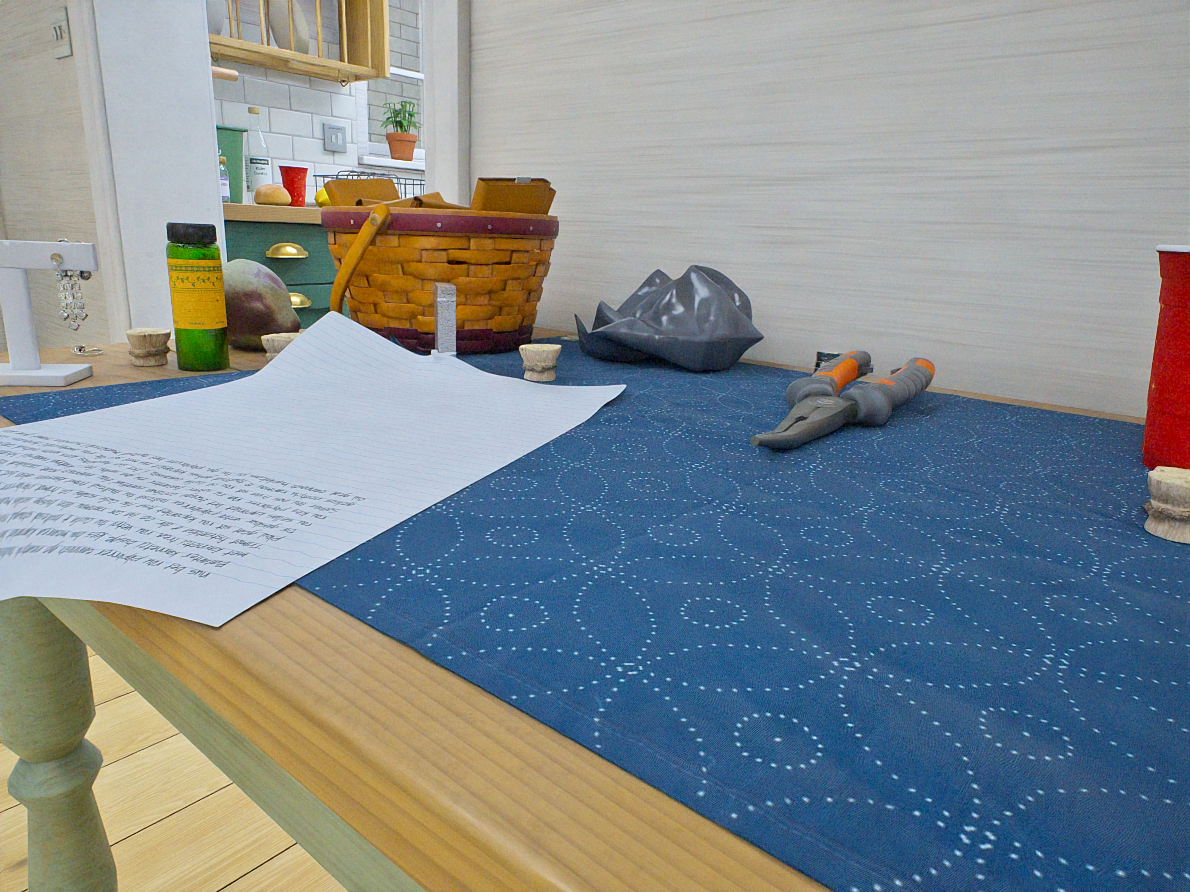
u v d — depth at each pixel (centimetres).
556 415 45.6
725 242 72.7
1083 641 22.2
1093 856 14.4
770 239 69.8
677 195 75.0
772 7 66.0
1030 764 16.8
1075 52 53.4
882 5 60.6
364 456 36.2
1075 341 56.3
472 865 14.7
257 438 38.2
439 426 42.2
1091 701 19.3
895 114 61.3
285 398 47.0
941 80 58.9
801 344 69.6
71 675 58.5
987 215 58.5
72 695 58.8
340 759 17.3
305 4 253.8
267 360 55.7
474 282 62.8
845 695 19.0
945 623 22.9
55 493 29.9
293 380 52.0
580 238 83.5
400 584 23.8
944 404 53.9
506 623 21.7
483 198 60.9
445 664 19.6
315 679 18.9
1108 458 41.8
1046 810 15.5
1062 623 23.2
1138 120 51.9
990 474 38.0
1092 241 54.6
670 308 61.9
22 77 177.8
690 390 55.1
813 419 42.4
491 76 87.6
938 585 25.4
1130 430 48.6
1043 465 39.9
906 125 61.0
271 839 115.6
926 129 60.1
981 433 46.2
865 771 16.3
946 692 19.3
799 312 69.2
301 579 23.8
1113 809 15.6
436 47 89.5
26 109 179.8
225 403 45.2
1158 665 21.1
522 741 16.9
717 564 26.2
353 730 17.3
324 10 259.0
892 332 64.4
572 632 21.4
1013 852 14.4
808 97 65.4
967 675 20.2
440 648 20.3
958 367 61.6
